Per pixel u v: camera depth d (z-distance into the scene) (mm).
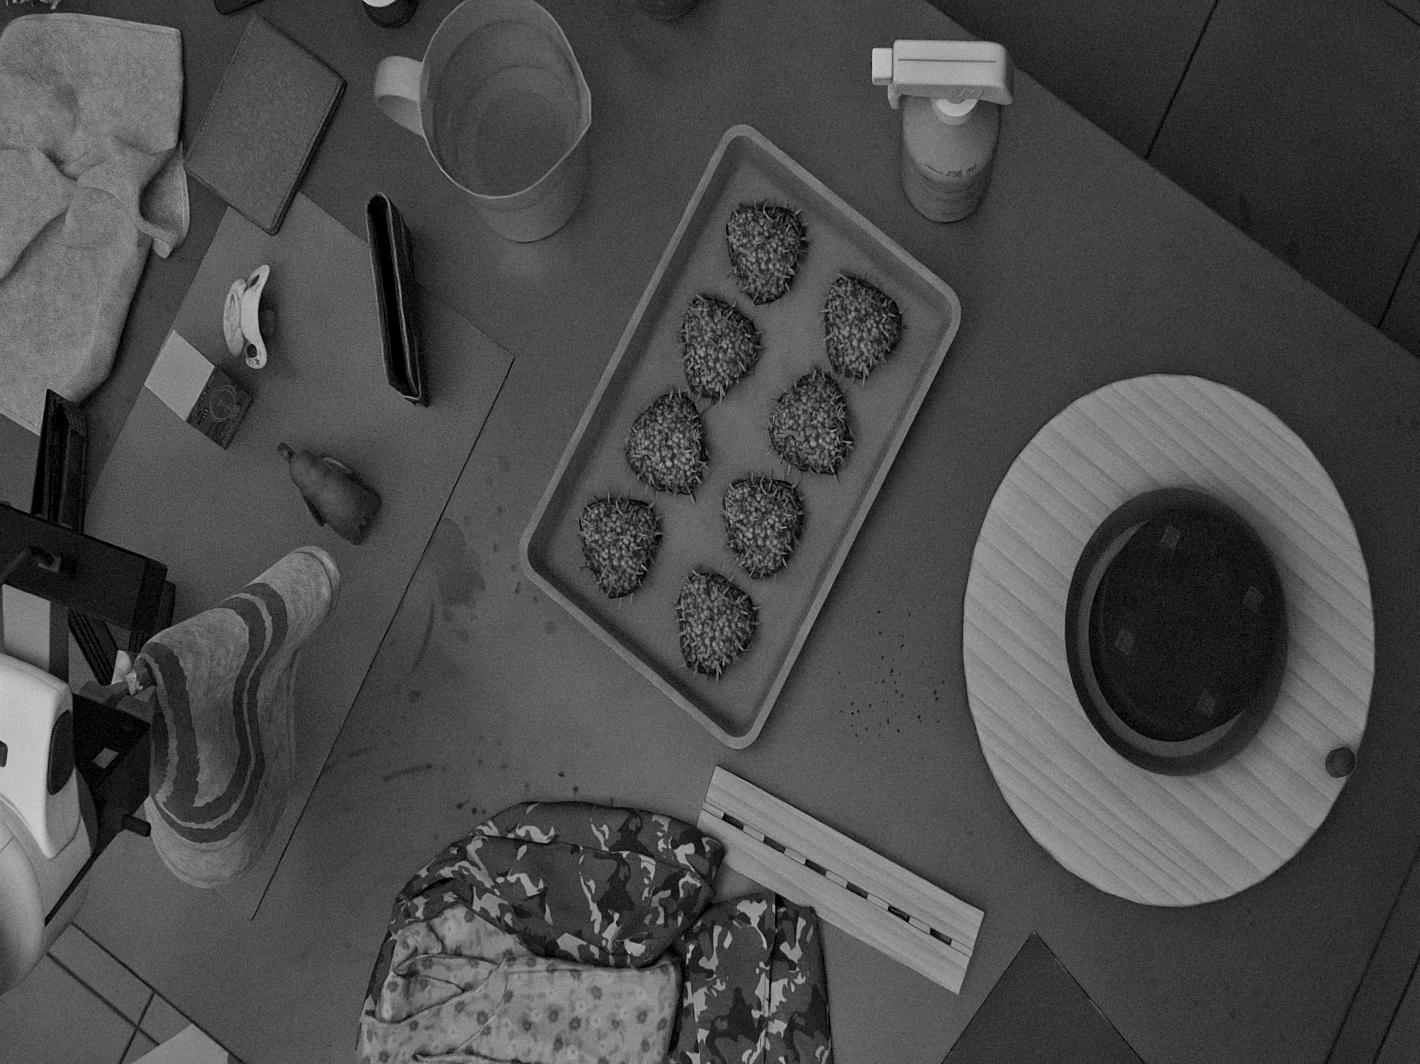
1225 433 1654
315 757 1701
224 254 1741
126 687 1302
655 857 1656
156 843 1485
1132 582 1549
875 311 1690
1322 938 1652
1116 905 1663
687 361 1705
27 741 1144
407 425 1721
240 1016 1690
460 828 1694
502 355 1722
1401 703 1665
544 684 1700
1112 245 1708
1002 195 1716
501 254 1733
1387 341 1690
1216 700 1539
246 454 1726
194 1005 1692
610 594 1695
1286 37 2610
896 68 1510
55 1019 2581
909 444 1702
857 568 1696
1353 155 2593
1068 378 1700
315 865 1697
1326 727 1631
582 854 1665
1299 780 1628
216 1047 2556
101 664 1654
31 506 1651
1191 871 1626
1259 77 2607
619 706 1696
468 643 1706
